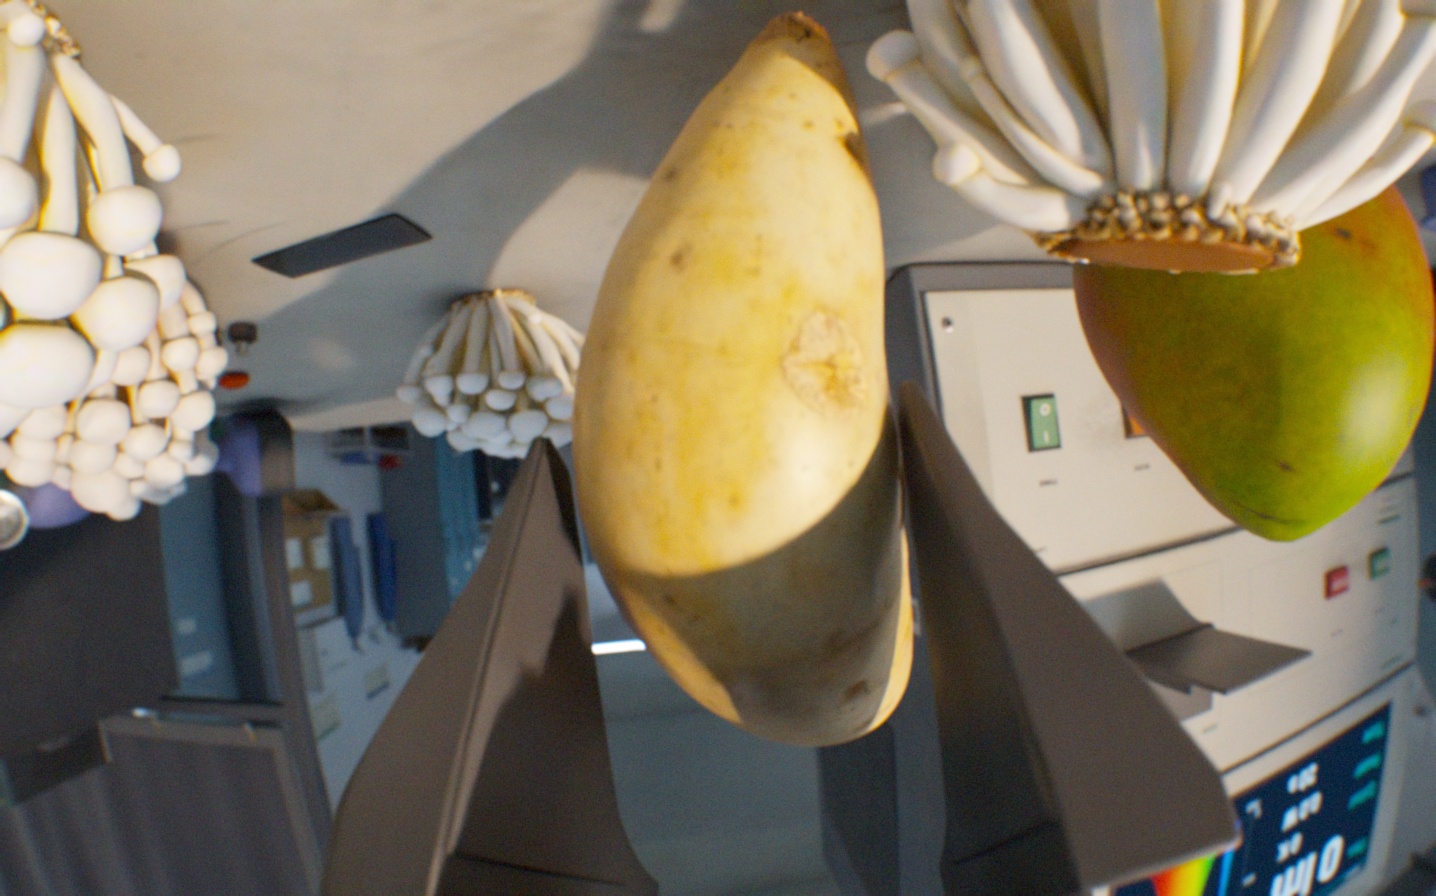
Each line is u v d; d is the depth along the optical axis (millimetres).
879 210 243
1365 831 302
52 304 64
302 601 2871
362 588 3443
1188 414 116
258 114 122
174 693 1966
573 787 96
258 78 109
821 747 621
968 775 85
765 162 84
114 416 142
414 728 72
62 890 536
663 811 3841
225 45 96
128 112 86
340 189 169
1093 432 304
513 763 79
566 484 113
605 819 107
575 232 236
